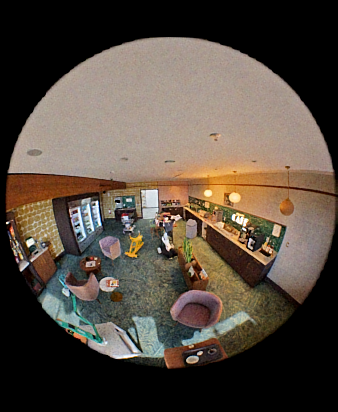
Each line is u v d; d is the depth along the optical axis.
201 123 0.540
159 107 0.387
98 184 3.068
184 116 0.475
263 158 0.991
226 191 3.511
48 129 0.181
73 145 0.533
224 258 2.703
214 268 2.496
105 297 1.369
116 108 0.330
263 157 0.954
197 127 0.599
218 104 0.325
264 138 0.511
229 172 2.803
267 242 1.713
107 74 0.103
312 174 0.507
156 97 0.307
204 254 3.255
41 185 0.739
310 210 0.624
